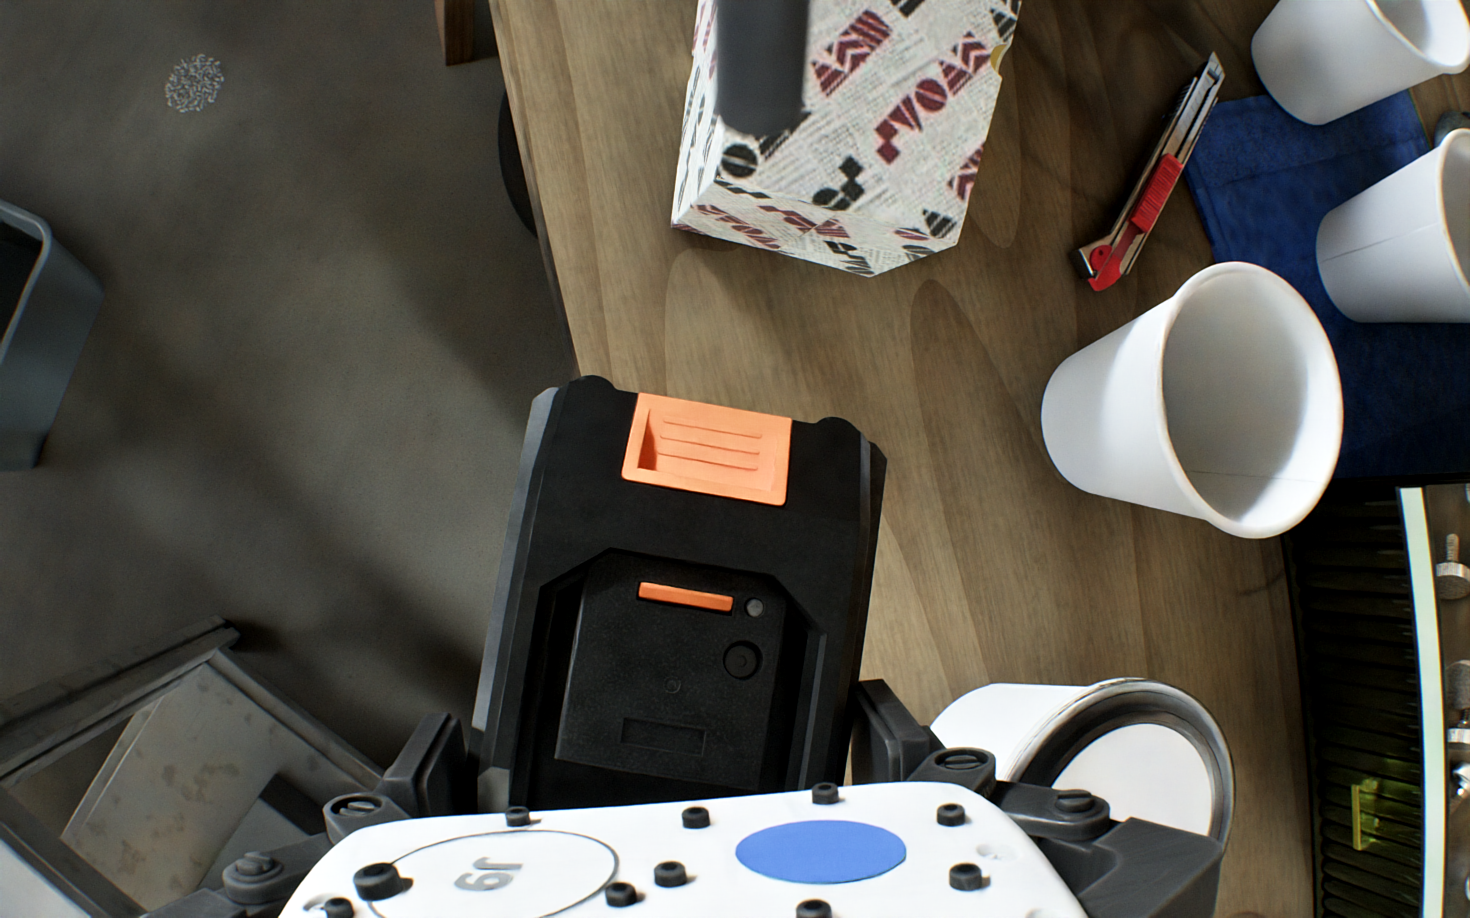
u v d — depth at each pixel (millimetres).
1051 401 369
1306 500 301
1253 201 411
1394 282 370
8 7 1040
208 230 1122
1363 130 438
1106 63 399
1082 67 395
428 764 173
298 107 1155
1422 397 438
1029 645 375
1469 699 319
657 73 348
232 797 966
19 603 1037
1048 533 379
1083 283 388
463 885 109
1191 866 129
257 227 1138
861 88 278
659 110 348
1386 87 361
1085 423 339
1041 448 380
